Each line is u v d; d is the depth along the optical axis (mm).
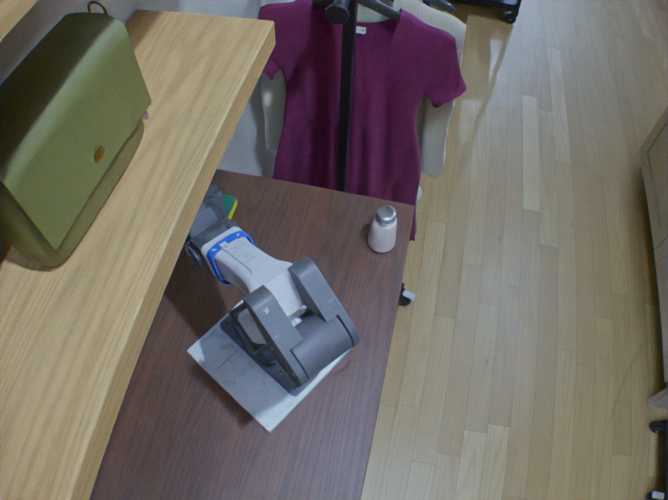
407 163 1469
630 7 3306
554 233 2216
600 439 1742
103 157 513
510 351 1925
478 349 1927
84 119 468
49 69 434
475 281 2079
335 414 908
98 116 489
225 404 909
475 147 2460
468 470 1688
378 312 1015
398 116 1329
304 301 636
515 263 2129
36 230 458
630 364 1899
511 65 2811
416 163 1448
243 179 1175
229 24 752
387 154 1474
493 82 2721
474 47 2879
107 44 470
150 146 618
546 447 1730
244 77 689
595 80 2797
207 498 819
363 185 1593
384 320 1007
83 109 463
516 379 1866
